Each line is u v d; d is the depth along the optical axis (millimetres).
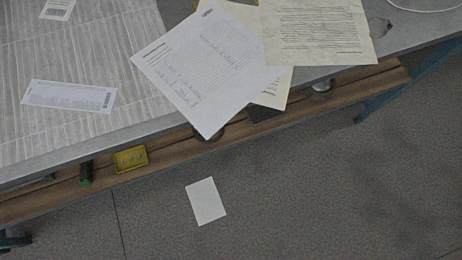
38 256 1152
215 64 575
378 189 1276
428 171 1311
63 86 553
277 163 1319
